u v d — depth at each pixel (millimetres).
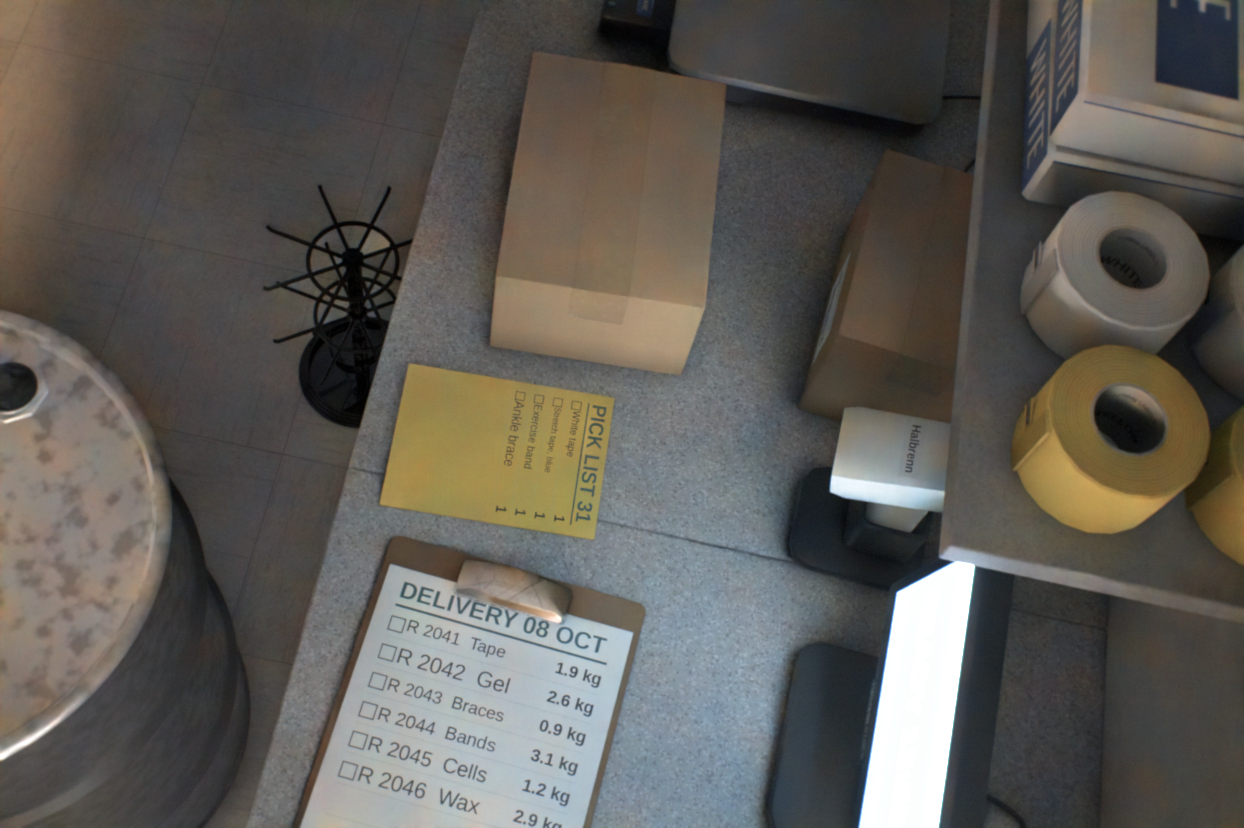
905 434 1188
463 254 1415
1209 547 877
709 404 1381
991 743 1027
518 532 1306
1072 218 892
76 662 1345
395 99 2500
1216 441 864
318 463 2216
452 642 1254
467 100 1488
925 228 1310
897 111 1481
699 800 1229
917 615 1149
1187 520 882
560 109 1339
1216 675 1129
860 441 1190
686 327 1304
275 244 2359
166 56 2479
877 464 1179
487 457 1330
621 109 1346
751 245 1458
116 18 2498
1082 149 915
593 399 1367
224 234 2355
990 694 1039
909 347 1257
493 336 1358
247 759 2028
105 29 2487
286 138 2442
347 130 2463
